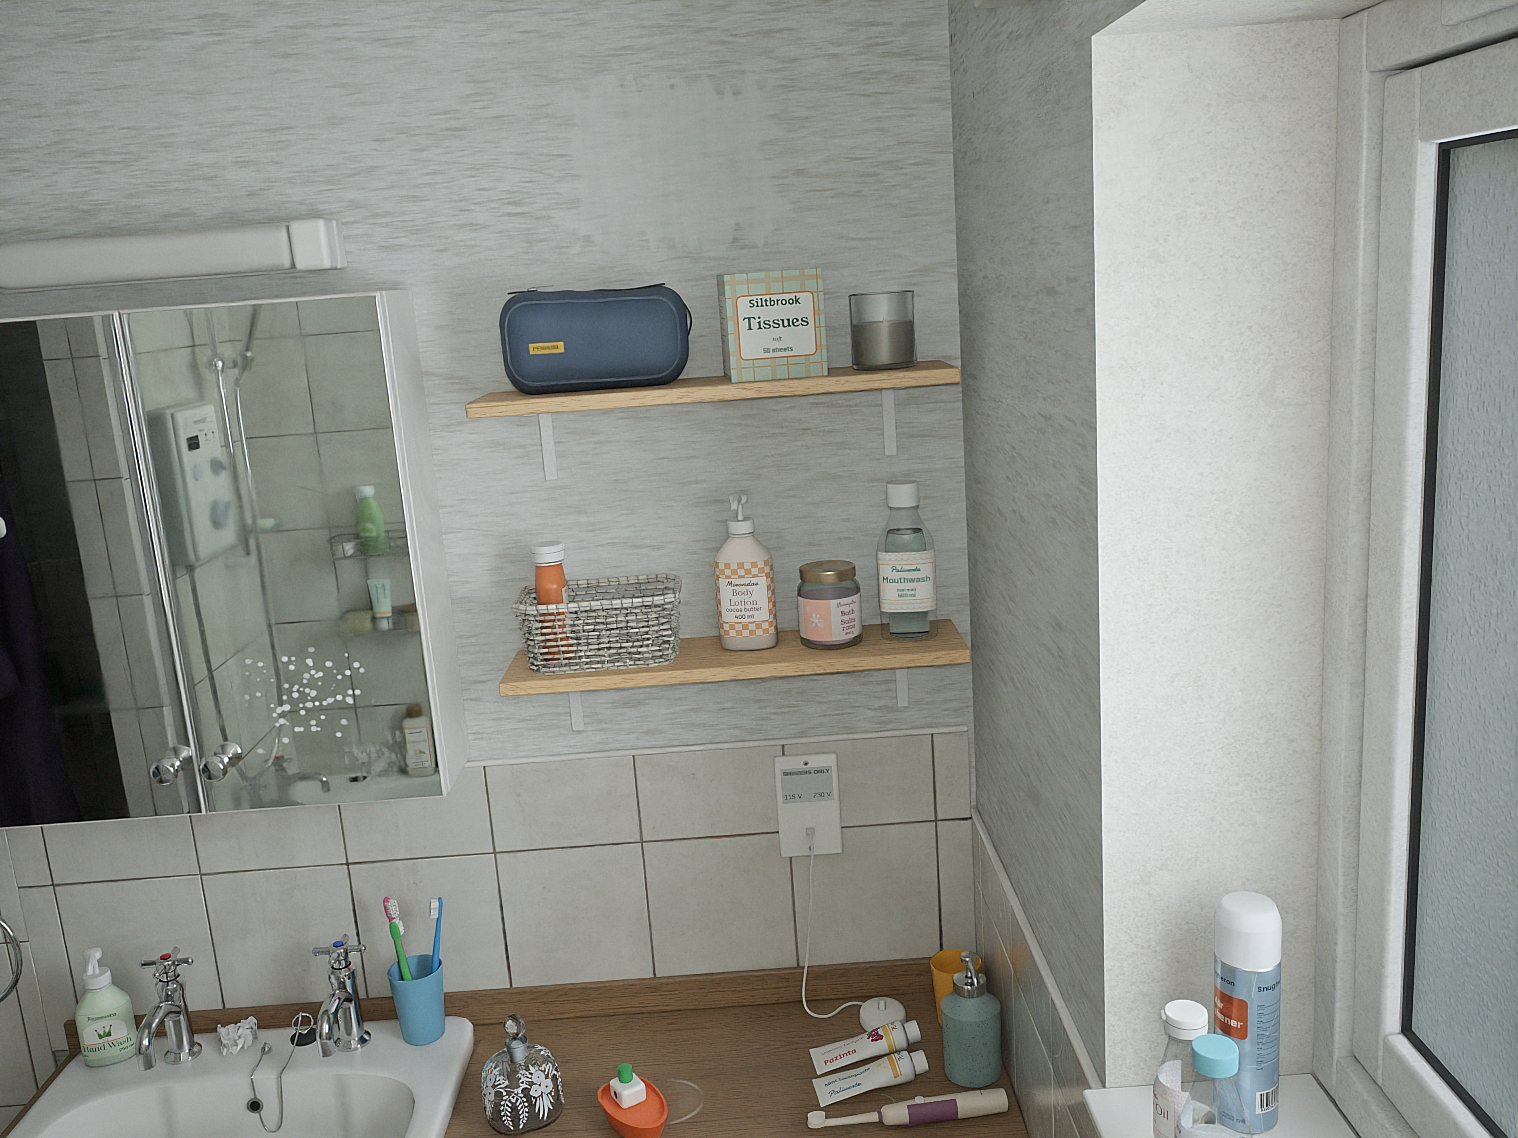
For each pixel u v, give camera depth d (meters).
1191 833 1.134
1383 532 1.002
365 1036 1.781
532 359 1.554
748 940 1.851
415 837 1.808
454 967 1.853
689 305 1.665
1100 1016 1.188
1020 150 1.256
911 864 1.830
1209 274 1.030
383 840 1.809
